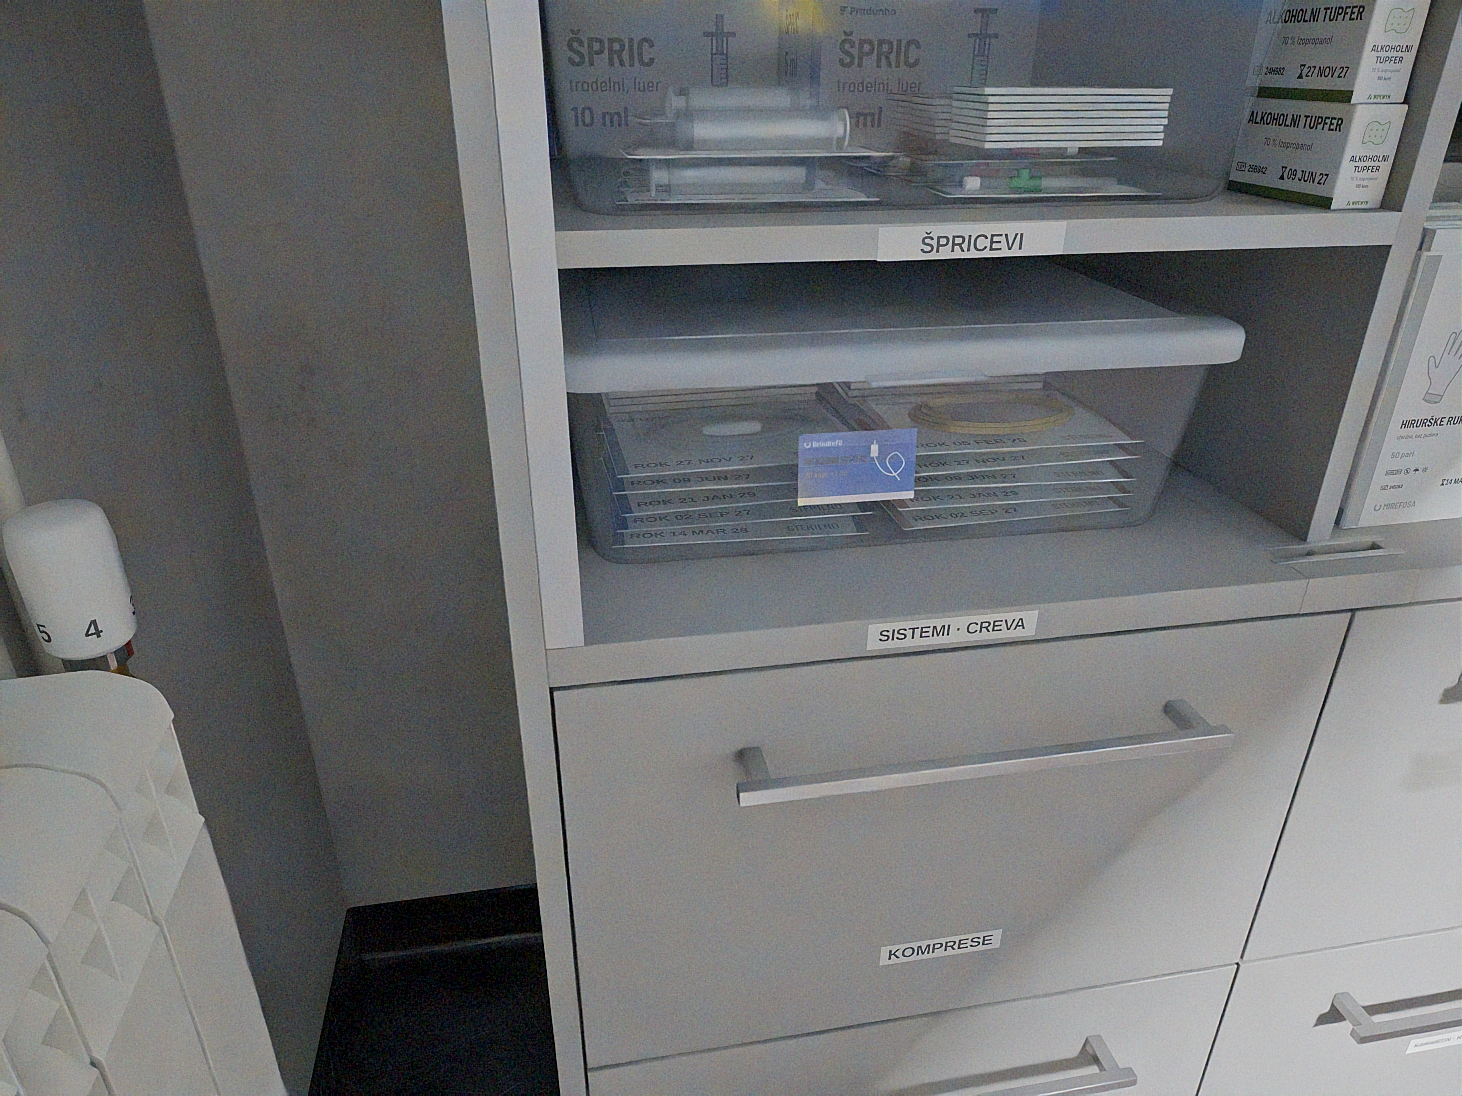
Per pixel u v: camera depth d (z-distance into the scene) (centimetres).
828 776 57.1
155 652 82.2
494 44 41.0
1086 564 63.4
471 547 119.4
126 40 86.1
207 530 96.4
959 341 57.6
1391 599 63.9
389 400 109.9
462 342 108.7
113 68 82.9
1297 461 66.5
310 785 125.9
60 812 43.4
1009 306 65.0
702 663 56.2
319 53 94.5
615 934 64.1
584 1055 74.4
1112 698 63.2
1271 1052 84.1
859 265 77.5
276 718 113.8
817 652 57.4
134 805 50.3
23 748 45.9
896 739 61.3
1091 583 61.1
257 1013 63.1
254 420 108.2
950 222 52.3
